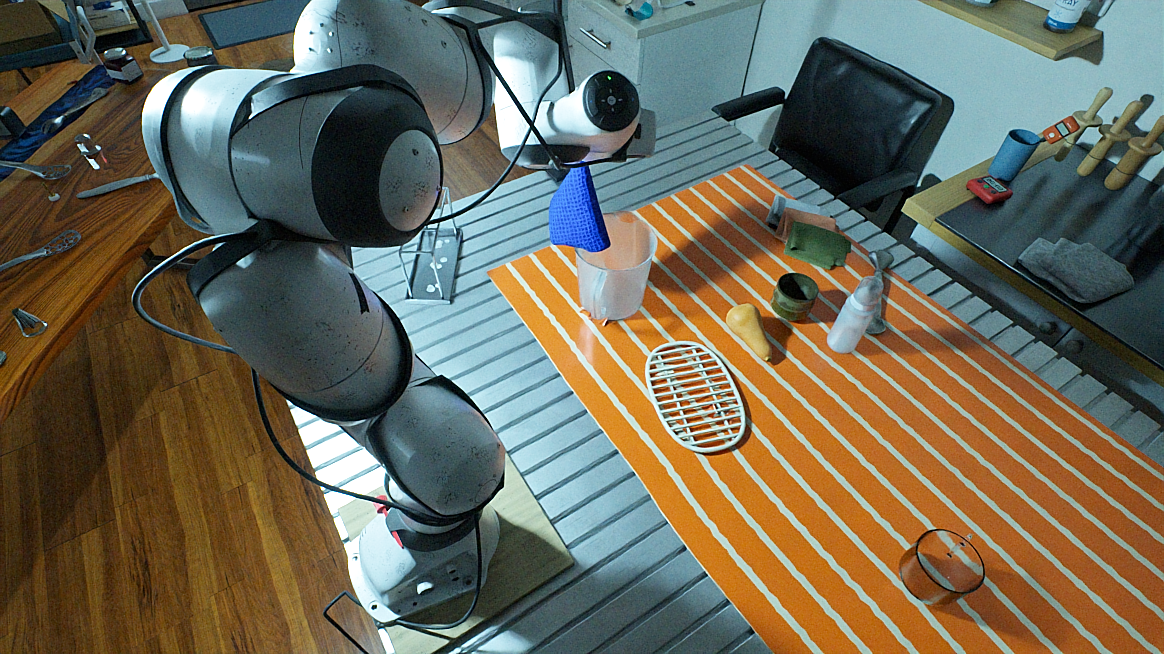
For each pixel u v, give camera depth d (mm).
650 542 947
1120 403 1124
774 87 2200
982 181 1472
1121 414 1108
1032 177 1533
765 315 1251
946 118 1900
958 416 1100
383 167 385
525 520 955
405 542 814
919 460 1043
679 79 2322
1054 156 1592
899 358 1183
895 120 1884
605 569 920
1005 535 961
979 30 1721
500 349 1187
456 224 1421
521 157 760
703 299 1277
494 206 1465
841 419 1093
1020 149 1449
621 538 951
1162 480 1024
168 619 1699
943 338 1217
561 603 888
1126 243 1377
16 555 1807
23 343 1352
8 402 1278
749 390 1131
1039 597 901
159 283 2523
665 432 1072
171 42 3870
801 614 882
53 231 1589
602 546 943
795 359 1179
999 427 1087
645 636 862
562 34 748
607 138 736
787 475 1022
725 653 860
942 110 1900
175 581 1765
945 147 1940
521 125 740
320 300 440
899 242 2227
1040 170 1552
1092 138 1598
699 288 1297
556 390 1127
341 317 460
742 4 2242
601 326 1224
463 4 583
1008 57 1687
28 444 2041
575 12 2372
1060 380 1155
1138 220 1365
